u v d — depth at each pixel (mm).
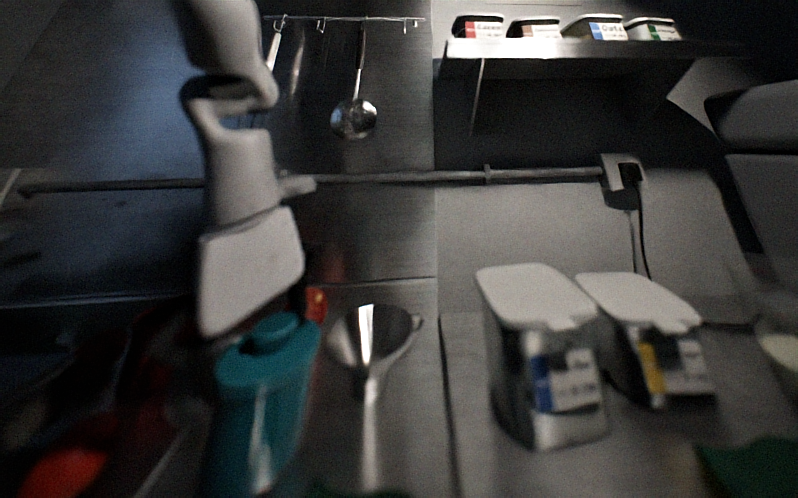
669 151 605
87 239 468
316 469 240
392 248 492
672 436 260
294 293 322
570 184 562
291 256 313
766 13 800
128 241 471
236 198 285
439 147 576
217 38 255
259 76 313
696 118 643
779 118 430
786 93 424
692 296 495
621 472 233
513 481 228
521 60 507
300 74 620
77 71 589
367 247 490
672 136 621
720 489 210
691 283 503
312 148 555
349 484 229
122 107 564
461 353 370
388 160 555
